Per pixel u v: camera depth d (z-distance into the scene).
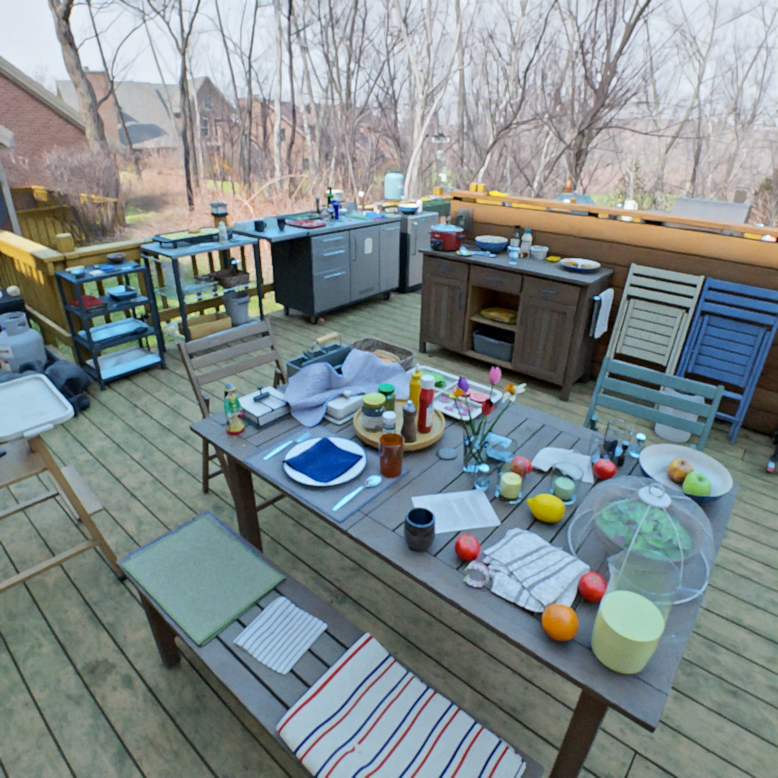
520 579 1.111
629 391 1.948
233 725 1.525
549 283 3.226
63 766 1.389
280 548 2.210
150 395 3.458
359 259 4.804
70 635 1.784
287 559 2.154
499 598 1.101
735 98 12.471
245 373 3.792
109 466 2.719
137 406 3.321
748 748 1.452
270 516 2.395
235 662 1.253
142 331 3.643
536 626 1.036
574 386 3.676
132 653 1.732
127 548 2.185
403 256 5.491
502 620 1.049
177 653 1.693
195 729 1.508
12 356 3.532
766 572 2.091
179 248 3.660
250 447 1.616
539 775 1.026
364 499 1.394
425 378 1.585
